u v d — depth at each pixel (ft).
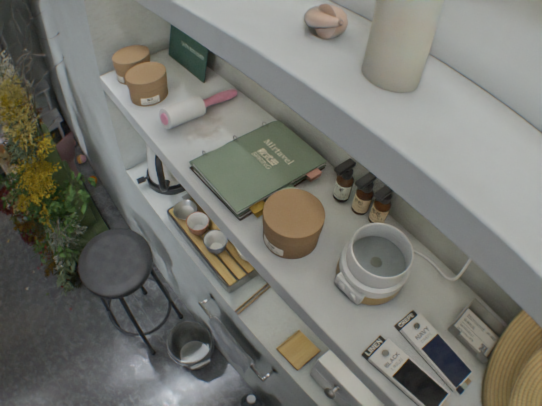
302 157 2.759
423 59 1.129
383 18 1.054
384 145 1.079
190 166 2.786
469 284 2.275
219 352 5.857
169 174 4.188
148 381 5.450
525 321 1.726
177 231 4.081
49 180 4.737
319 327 2.121
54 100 8.684
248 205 2.475
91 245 4.565
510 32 1.078
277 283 2.286
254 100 3.251
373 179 2.360
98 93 3.898
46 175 4.595
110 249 4.549
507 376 1.730
